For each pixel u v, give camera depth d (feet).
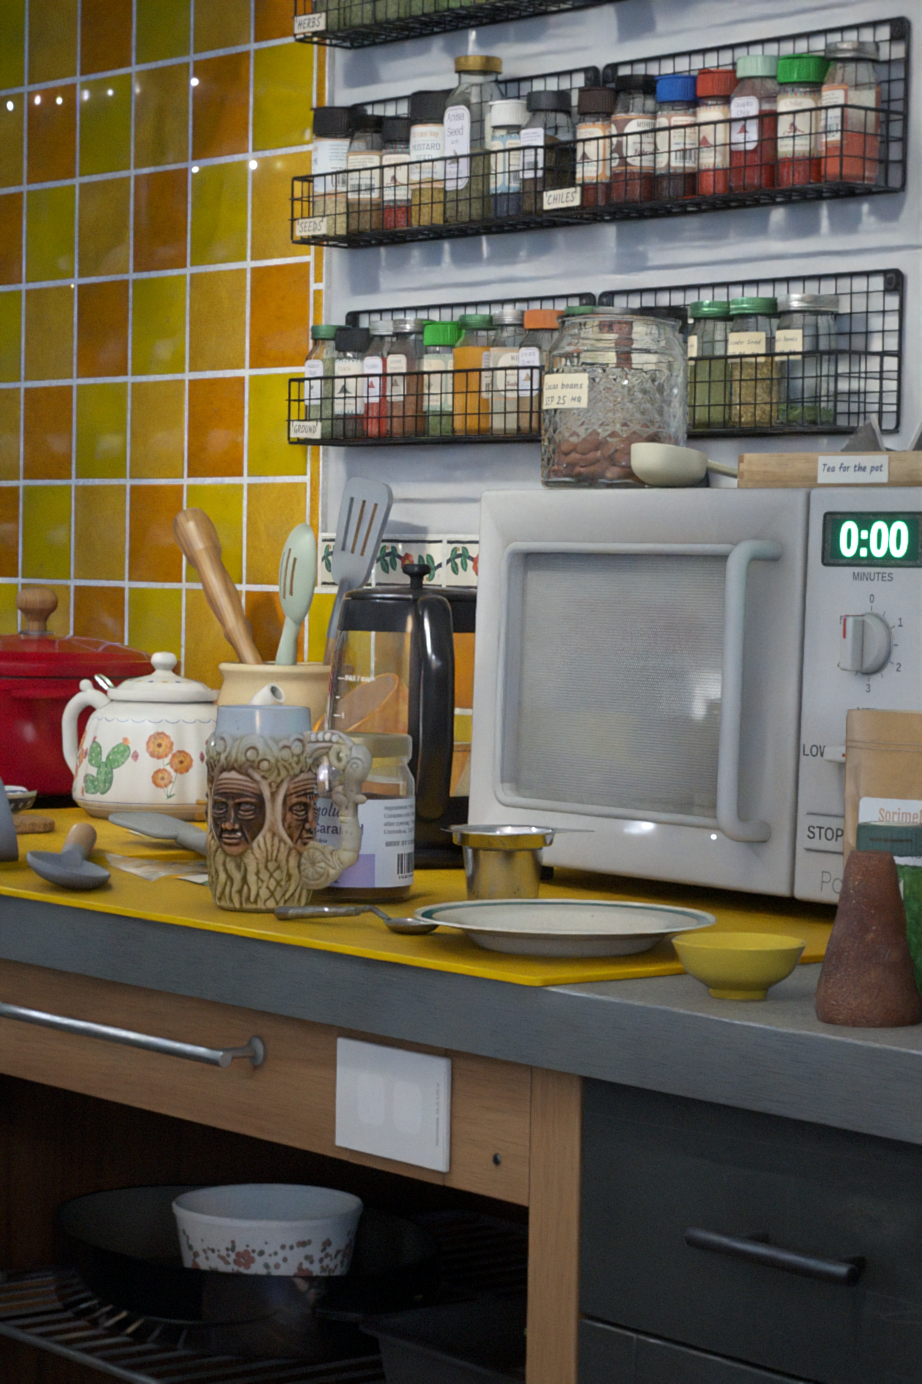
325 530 10.971
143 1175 9.587
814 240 9.199
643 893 8.249
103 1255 8.543
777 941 6.560
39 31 12.284
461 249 10.414
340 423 10.569
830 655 7.568
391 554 10.650
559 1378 6.655
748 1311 6.227
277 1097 7.403
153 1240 9.416
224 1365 9.792
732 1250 6.078
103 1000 7.958
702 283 9.528
